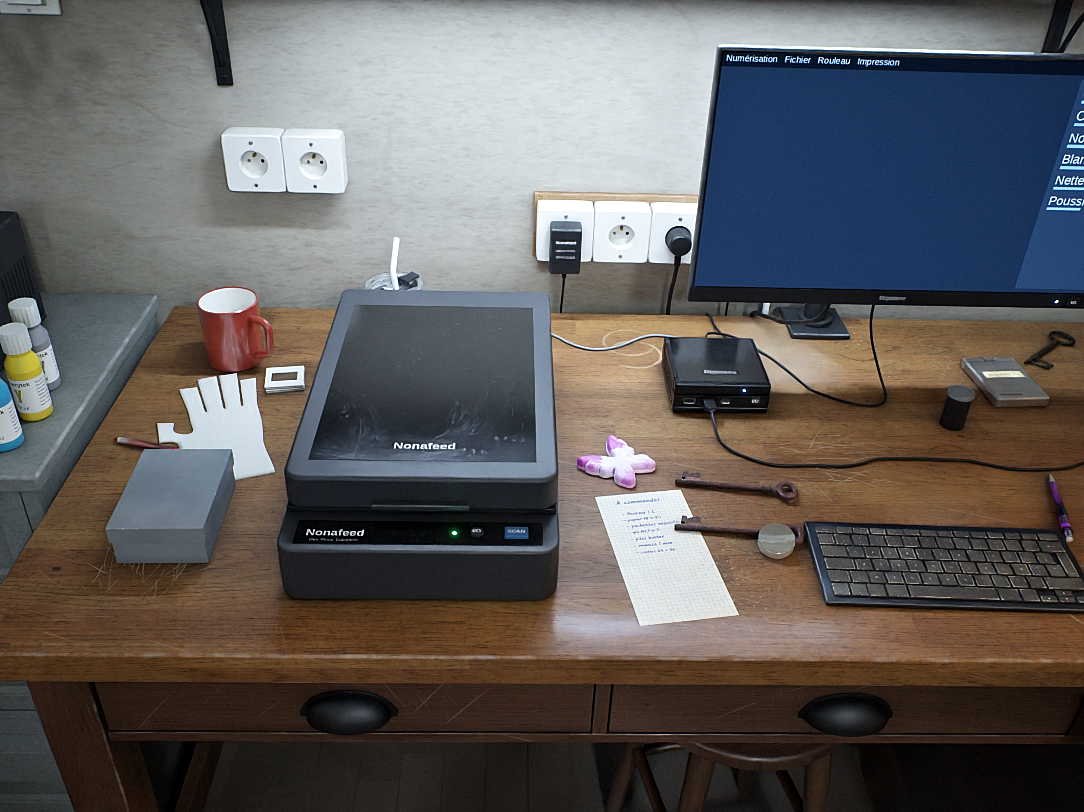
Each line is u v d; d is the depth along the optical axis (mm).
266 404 1326
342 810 1654
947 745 1801
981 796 1714
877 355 1486
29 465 1168
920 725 1103
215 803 1658
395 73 1396
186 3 1340
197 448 1236
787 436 1301
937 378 1436
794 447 1281
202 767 1494
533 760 1747
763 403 1331
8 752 1440
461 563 999
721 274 1289
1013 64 1149
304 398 1341
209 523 1061
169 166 1463
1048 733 1118
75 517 1123
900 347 1509
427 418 1100
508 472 1023
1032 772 1759
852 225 1255
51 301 1505
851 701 1068
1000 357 1460
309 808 1655
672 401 1334
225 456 1141
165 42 1367
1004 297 1316
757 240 1264
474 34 1370
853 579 1062
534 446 1062
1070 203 1244
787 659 981
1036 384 1399
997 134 1194
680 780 1723
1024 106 1176
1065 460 1275
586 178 1486
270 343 1362
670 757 1761
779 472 1235
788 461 1255
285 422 1292
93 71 1387
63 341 1407
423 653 971
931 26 1376
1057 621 1034
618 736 1101
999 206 1245
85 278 1559
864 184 1225
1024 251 1280
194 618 1000
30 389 1216
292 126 1434
